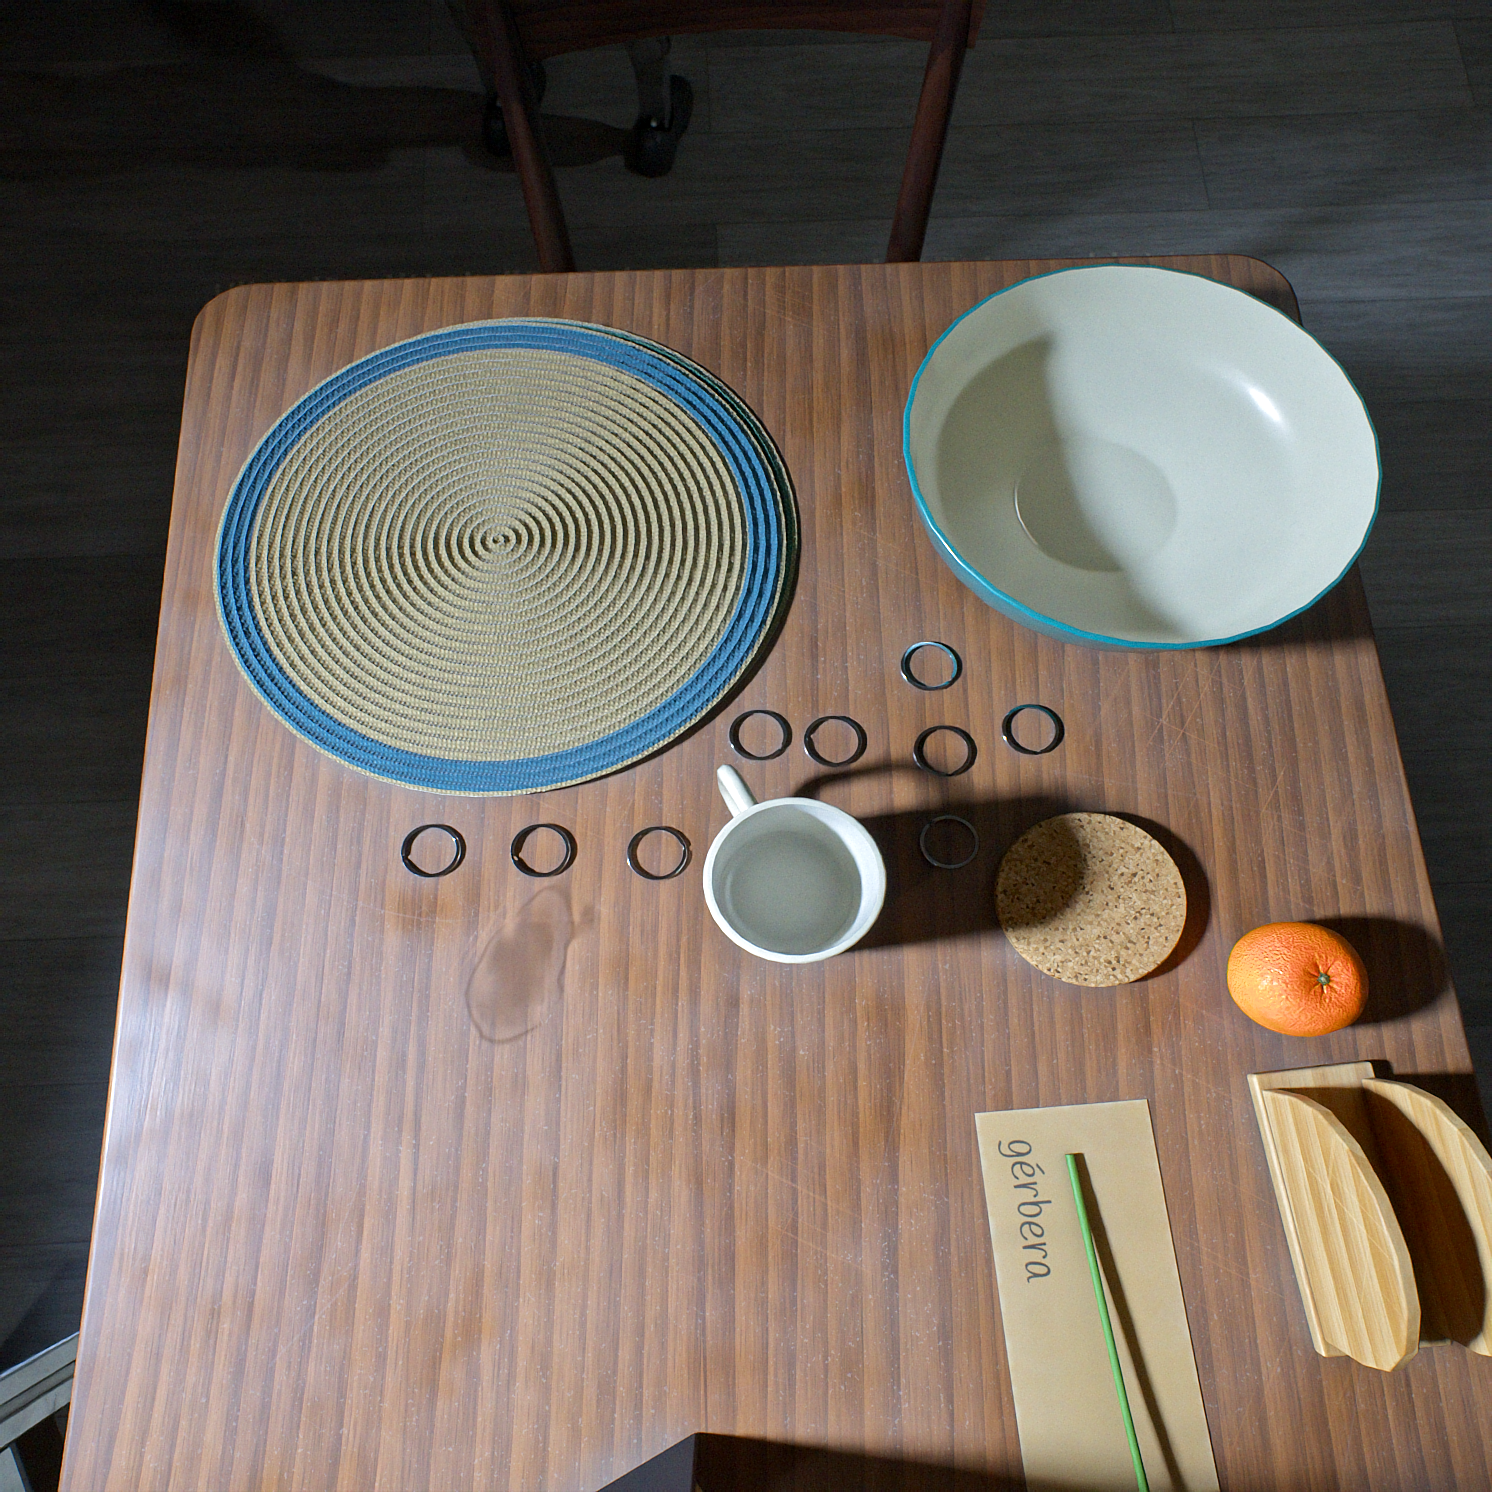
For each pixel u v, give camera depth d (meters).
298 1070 0.525
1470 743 1.345
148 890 0.550
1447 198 1.579
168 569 0.600
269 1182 0.511
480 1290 0.498
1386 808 0.563
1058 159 1.598
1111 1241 0.504
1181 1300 0.497
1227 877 0.553
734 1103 0.522
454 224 1.563
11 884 1.291
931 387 0.566
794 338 0.643
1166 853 0.544
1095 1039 0.530
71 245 1.551
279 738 0.573
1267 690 0.581
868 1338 0.493
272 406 0.629
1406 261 1.548
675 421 0.617
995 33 1.666
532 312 0.648
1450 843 1.309
